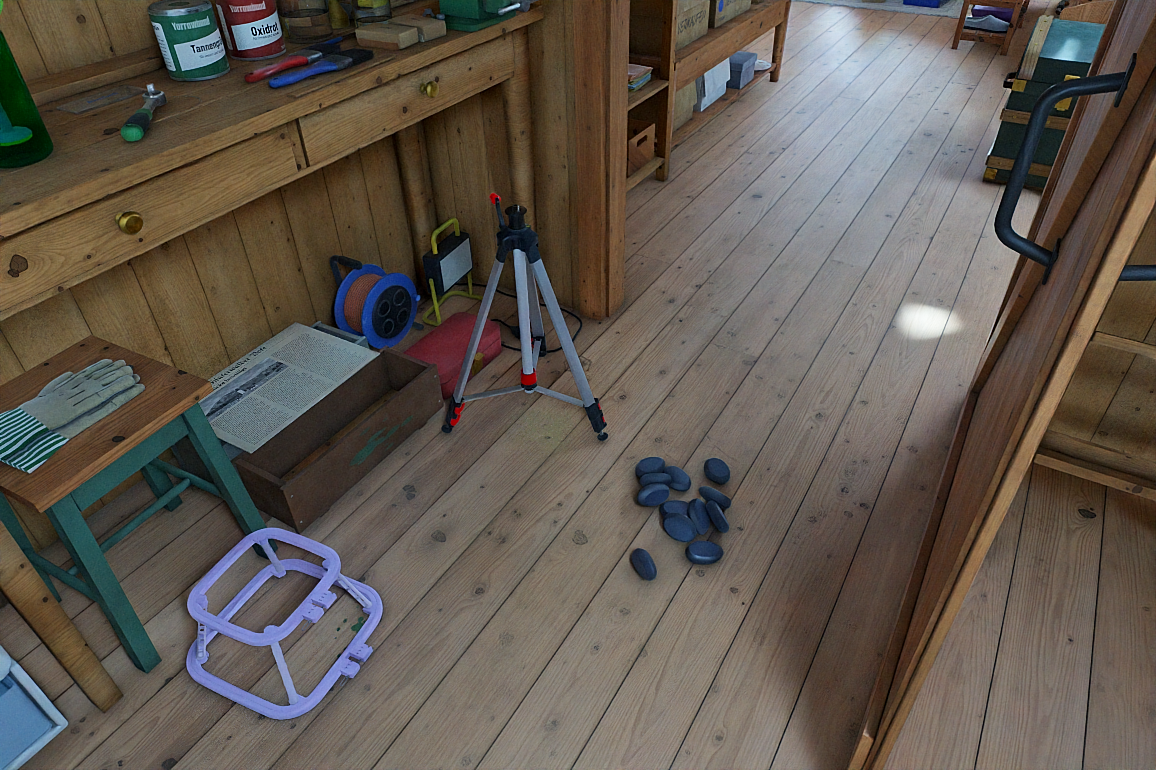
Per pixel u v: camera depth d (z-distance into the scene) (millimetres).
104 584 1304
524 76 1856
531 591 1558
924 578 1238
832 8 5352
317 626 1502
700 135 3509
